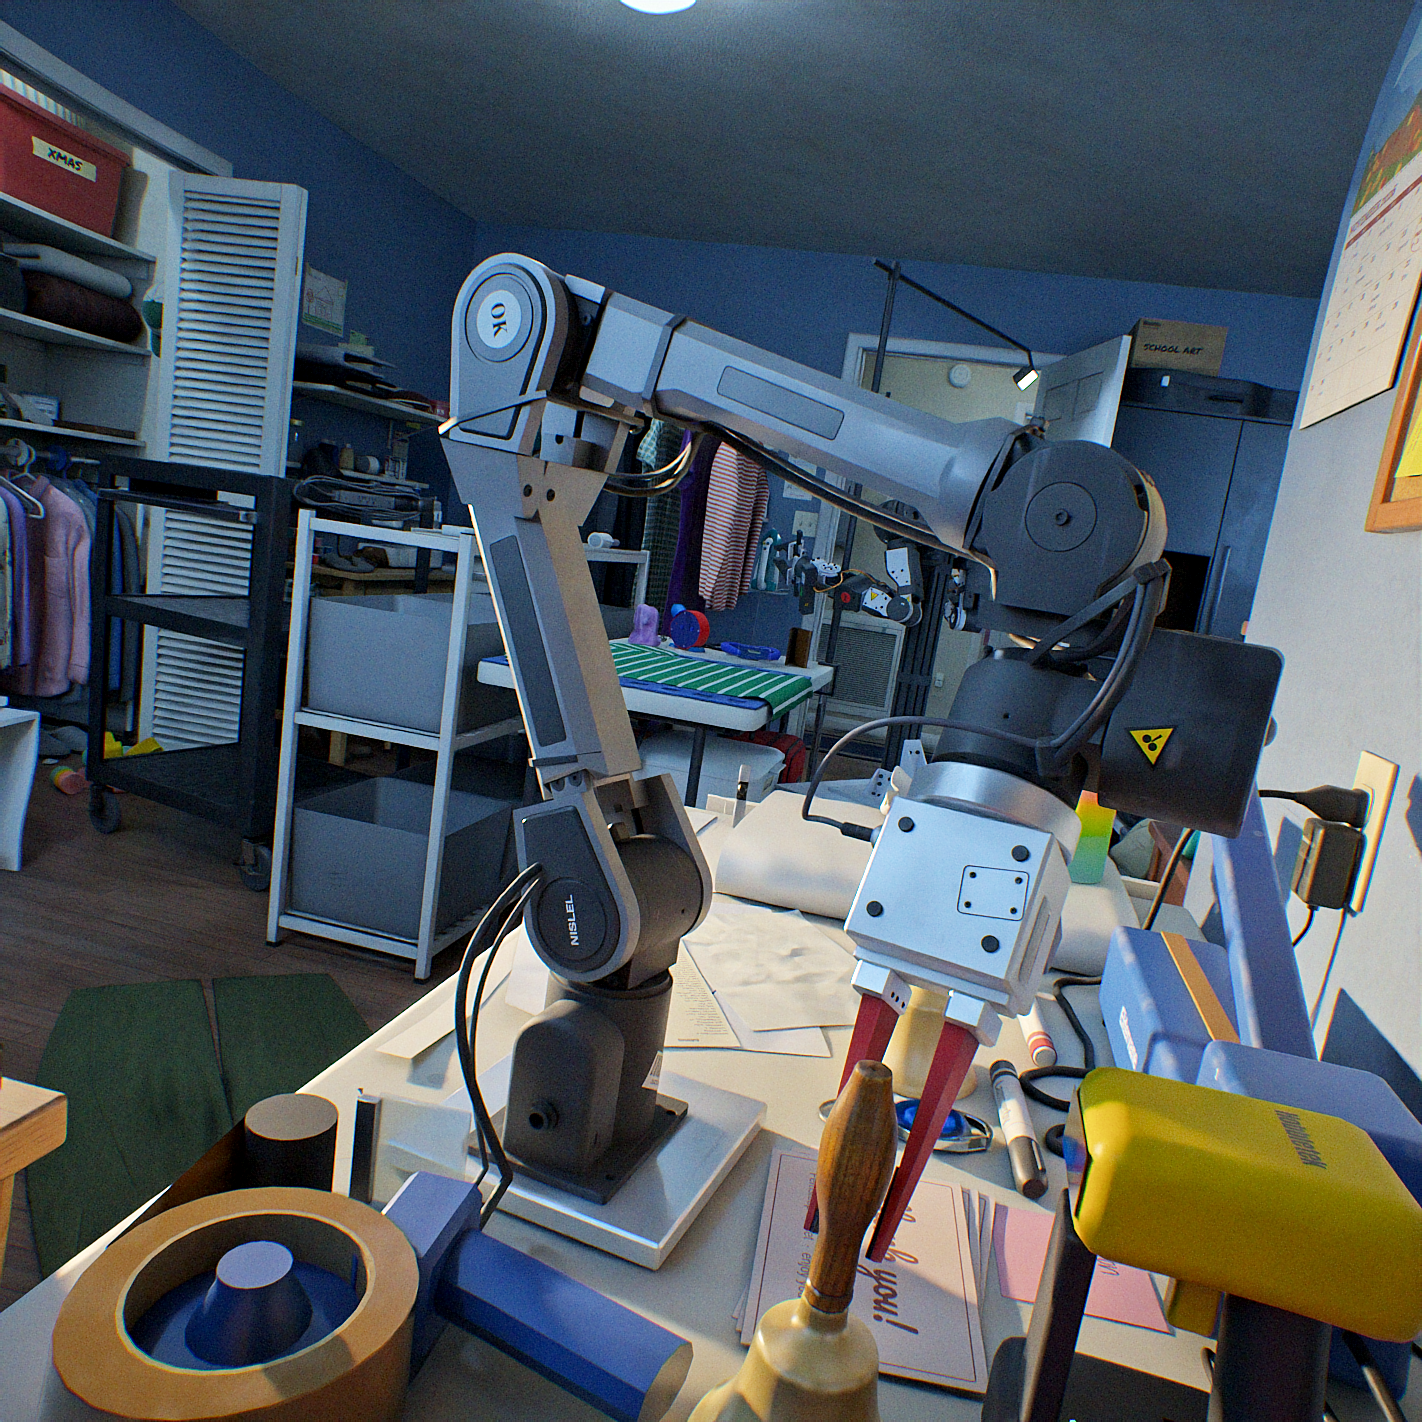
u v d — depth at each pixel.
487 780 3.165
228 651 3.744
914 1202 0.556
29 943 2.305
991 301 4.824
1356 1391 0.476
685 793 2.475
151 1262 0.373
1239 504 4.280
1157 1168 0.318
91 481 4.059
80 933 2.389
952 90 3.086
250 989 2.241
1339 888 0.806
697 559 3.689
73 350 3.975
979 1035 0.385
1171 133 3.154
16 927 2.372
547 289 0.488
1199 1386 0.459
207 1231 0.393
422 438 5.206
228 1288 0.356
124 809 3.265
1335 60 2.689
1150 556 0.421
